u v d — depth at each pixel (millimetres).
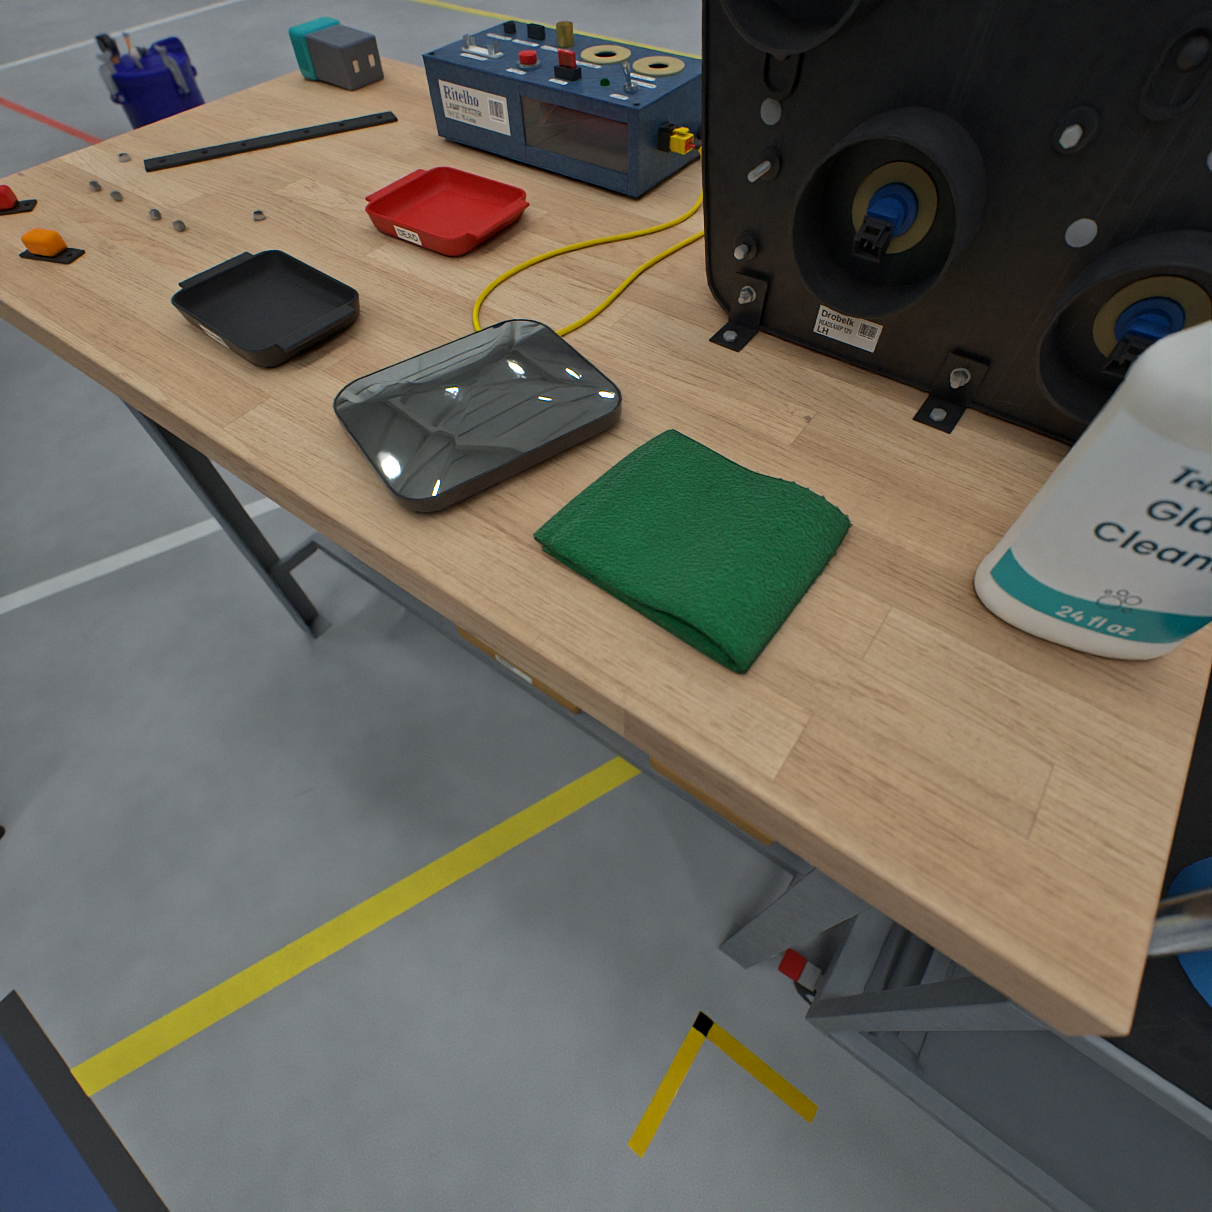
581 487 429
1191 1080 354
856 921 877
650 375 497
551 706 1075
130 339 539
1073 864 288
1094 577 308
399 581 428
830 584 379
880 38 357
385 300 565
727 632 338
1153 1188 699
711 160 458
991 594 356
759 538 371
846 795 308
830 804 305
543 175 703
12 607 1443
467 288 574
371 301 565
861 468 434
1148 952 320
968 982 466
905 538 398
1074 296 353
